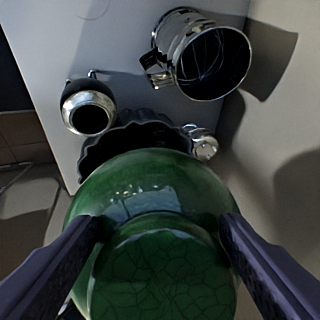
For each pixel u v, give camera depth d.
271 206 0.439
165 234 0.095
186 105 0.521
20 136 1.356
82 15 0.343
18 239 1.138
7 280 0.067
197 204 0.127
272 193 0.431
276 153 0.403
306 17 0.309
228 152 0.561
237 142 0.516
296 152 0.360
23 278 0.067
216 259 0.095
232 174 0.560
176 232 0.095
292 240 0.401
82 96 0.311
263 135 0.428
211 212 0.128
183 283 0.093
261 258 0.076
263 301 0.069
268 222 0.456
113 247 0.095
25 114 1.272
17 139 1.363
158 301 0.093
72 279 0.087
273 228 0.445
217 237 0.127
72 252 0.085
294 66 0.338
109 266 0.094
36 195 1.349
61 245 0.086
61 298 0.077
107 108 0.325
